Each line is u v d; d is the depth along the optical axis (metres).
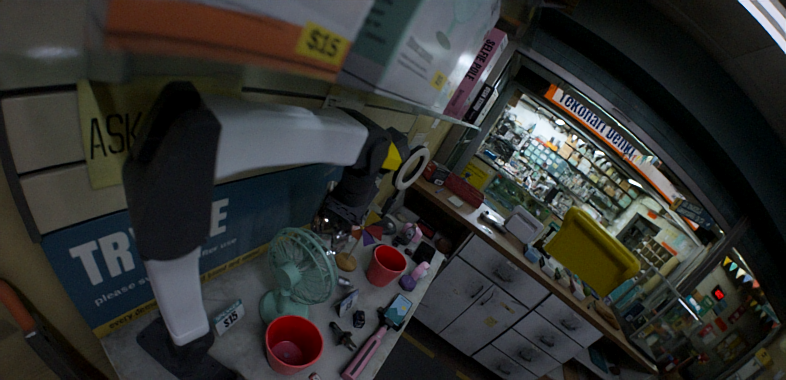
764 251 0.780
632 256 1.691
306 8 0.097
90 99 0.137
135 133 0.199
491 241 1.338
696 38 0.659
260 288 0.543
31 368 0.137
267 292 0.530
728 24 0.426
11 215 0.103
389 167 0.370
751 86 0.519
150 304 0.347
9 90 0.067
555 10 1.018
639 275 3.478
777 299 0.703
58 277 0.167
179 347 0.250
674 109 0.928
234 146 0.170
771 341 0.714
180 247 0.165
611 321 1.214
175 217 0.148
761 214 0.699
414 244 1.030
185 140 0.124
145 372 0.273
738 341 2.054
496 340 1.487
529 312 1.351
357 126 0.280
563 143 5.717
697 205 1.918
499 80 2.419
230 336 0.418
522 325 1.381
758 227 0.800
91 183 0.174
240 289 0.512
